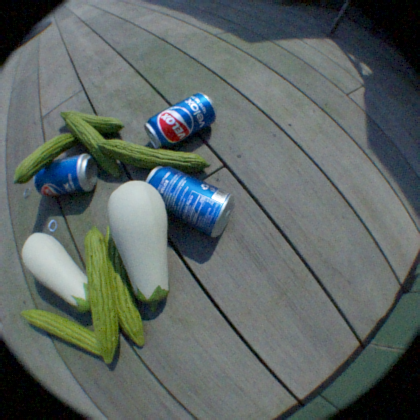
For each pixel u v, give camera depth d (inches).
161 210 10.06
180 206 11.10
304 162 14.76
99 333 8.50
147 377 9.47
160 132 12.89
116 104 17.02
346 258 12.15
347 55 22.63
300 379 9.26
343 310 10.86
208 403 8.84
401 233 12.63
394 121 17.51
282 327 10.73
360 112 17.38
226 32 22.67
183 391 9.18
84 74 19.52
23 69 23.29
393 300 10.69
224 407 8.70
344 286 11.46
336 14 33.94
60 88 18.88
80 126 13.52
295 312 11.04
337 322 10.59
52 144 11.75
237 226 13.03
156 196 10.10
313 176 14.35
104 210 13.35
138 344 9.79
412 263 11.62
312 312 10.97
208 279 11.87
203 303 11.36
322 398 6.86
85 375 9.07
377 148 15.67
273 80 18.30
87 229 12.85
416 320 6.17
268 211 13.39
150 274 9.56
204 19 24.61
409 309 7.46
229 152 14.96
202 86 17.67
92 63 20.42
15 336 9.32
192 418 8.35
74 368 9.17
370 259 12.02
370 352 7.49
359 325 10.33
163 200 11.32
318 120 16.45
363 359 7.45
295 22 26.16
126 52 20.83
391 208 13.45
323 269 11.95
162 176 11.43
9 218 12.97
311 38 23.62
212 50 20.34
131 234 9.07
